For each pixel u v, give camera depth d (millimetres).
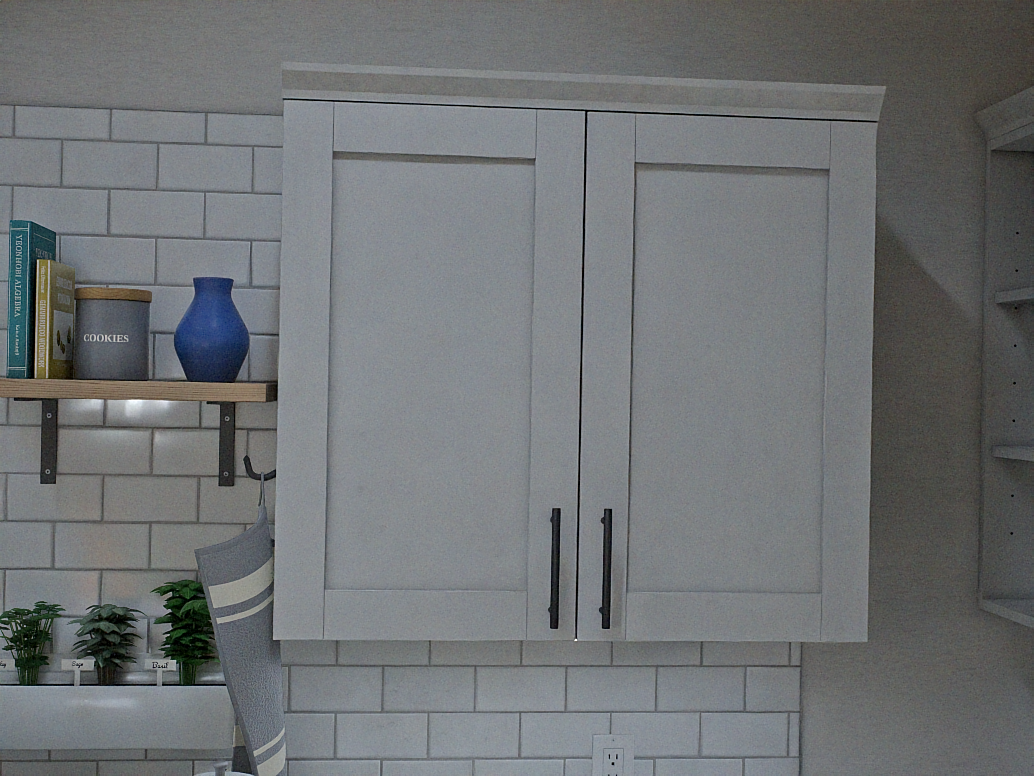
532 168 1954
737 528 1981
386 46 2256
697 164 1970
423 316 1940
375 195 1934
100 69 2215
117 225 2209
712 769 2297
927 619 2339
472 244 1947
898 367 2334
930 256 2340
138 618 2214
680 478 1973
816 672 2321
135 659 2208
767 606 1977
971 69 2346
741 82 1948
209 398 2025
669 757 2292
